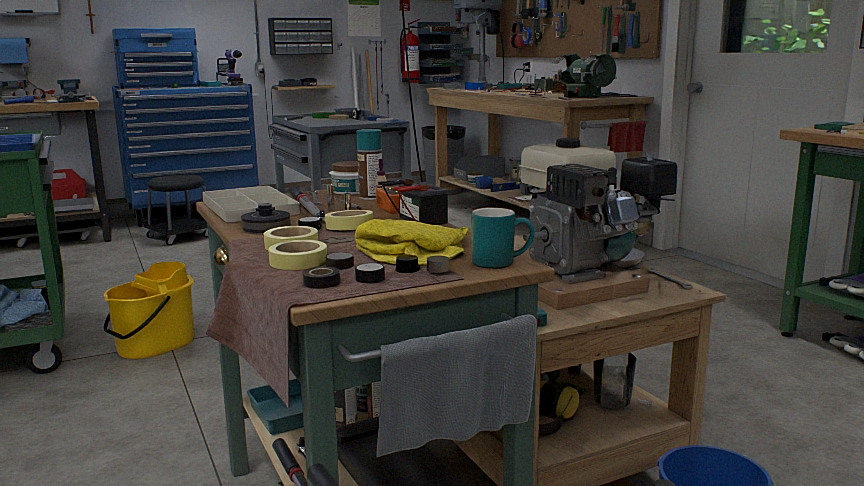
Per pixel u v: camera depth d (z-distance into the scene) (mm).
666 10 4113
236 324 1337
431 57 6218
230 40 5470
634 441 1824
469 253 1407
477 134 6236
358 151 1907
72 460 2183
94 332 3188
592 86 4237
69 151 5160
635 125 4147
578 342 1663
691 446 1769
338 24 5803
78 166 5208
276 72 5675
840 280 2883
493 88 5314
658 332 1771
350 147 3167
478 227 1297
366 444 1705
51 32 4944
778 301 3468
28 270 4119
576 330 1625
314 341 1149
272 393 2050
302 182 5957
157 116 4920
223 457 2192
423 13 6098
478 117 6184
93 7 5021
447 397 1219
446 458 2173
